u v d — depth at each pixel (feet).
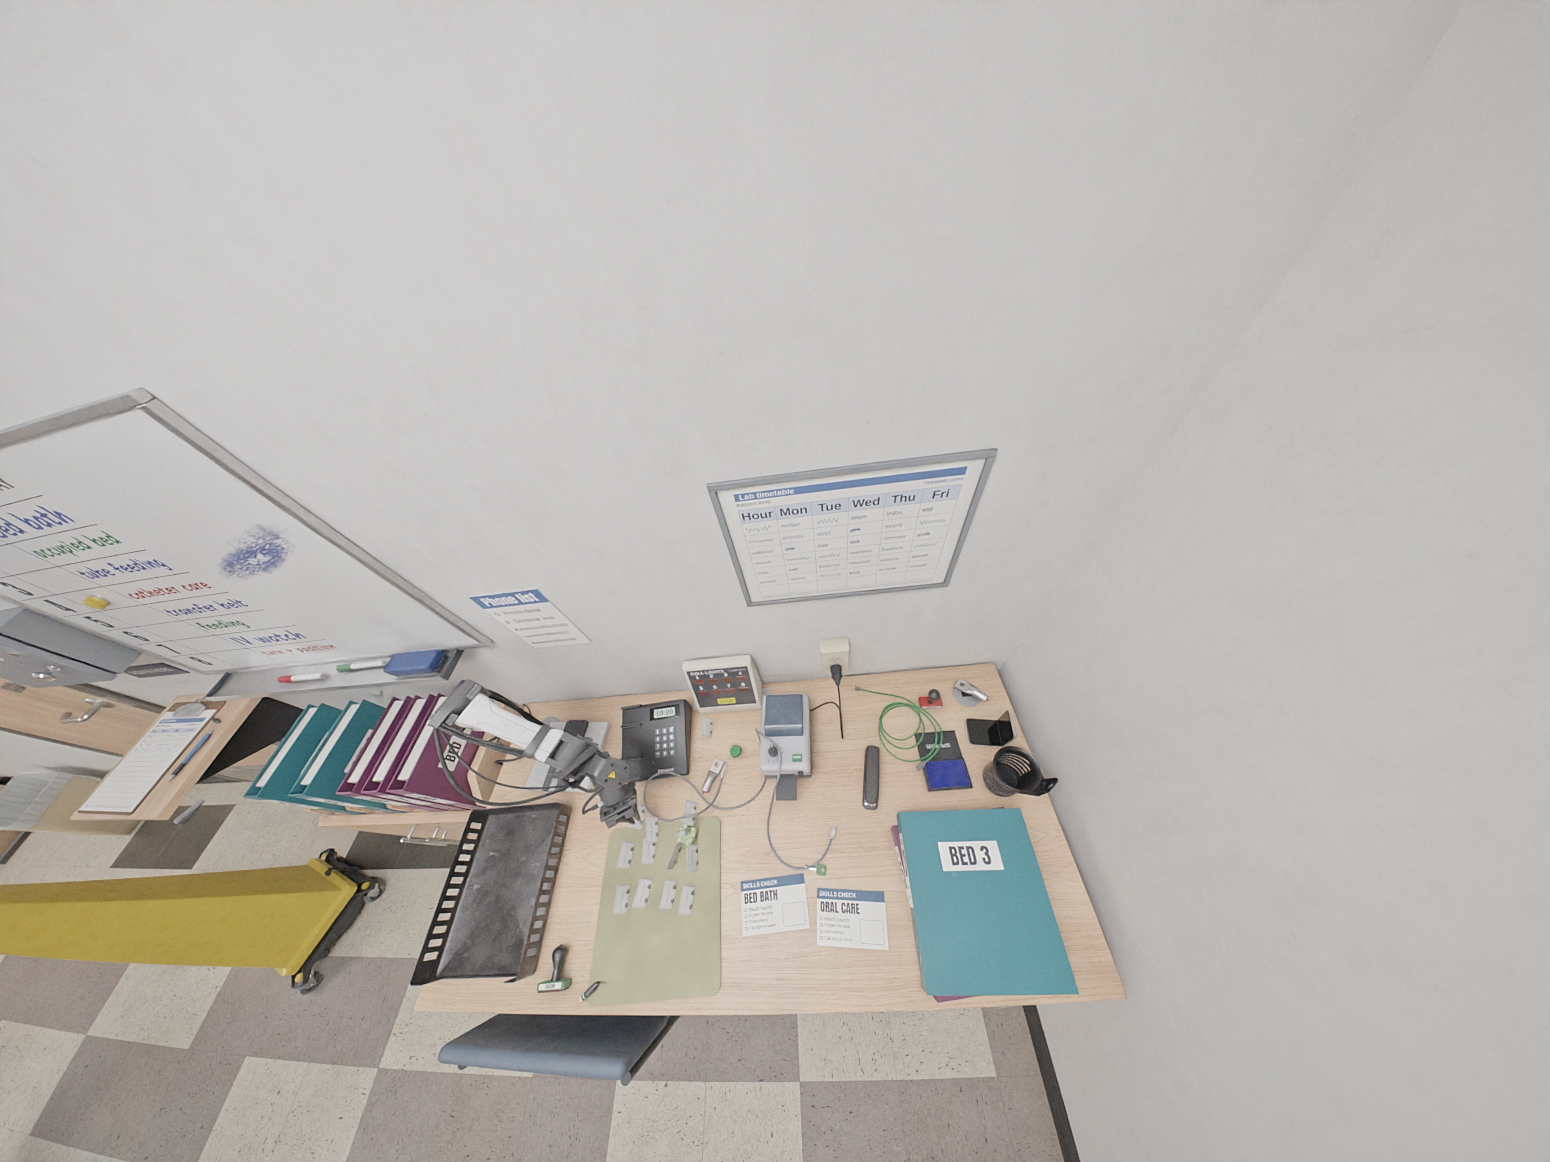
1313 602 1.295
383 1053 4.113
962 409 1.632
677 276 1.229
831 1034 3.859
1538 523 0.816
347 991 4.494
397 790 2.886
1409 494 1.034
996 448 1.780
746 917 2.664
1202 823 1.791
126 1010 4.538
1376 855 1.169
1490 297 0.837
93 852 5.932
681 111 0.946
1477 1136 0.927
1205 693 1.729
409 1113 3.798
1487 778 0.928
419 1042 4.146
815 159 1.027
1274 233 1.159
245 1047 4.232
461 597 2.536
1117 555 2.171
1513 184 0.766
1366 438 1.112
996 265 1.232
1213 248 1.194
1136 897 2.245
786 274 1.237
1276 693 1.438
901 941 2.492
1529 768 0.856
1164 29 0.843
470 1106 3.797
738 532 2.155
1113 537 2.186
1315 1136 1.346
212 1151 3.695
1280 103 0.932
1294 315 1.246
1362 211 1.037
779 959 2.511
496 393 1.497
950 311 1.337
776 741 3.067
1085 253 1.208
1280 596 1.396
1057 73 0.906
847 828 2.931
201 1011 4.481
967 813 2.617
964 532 2.203
